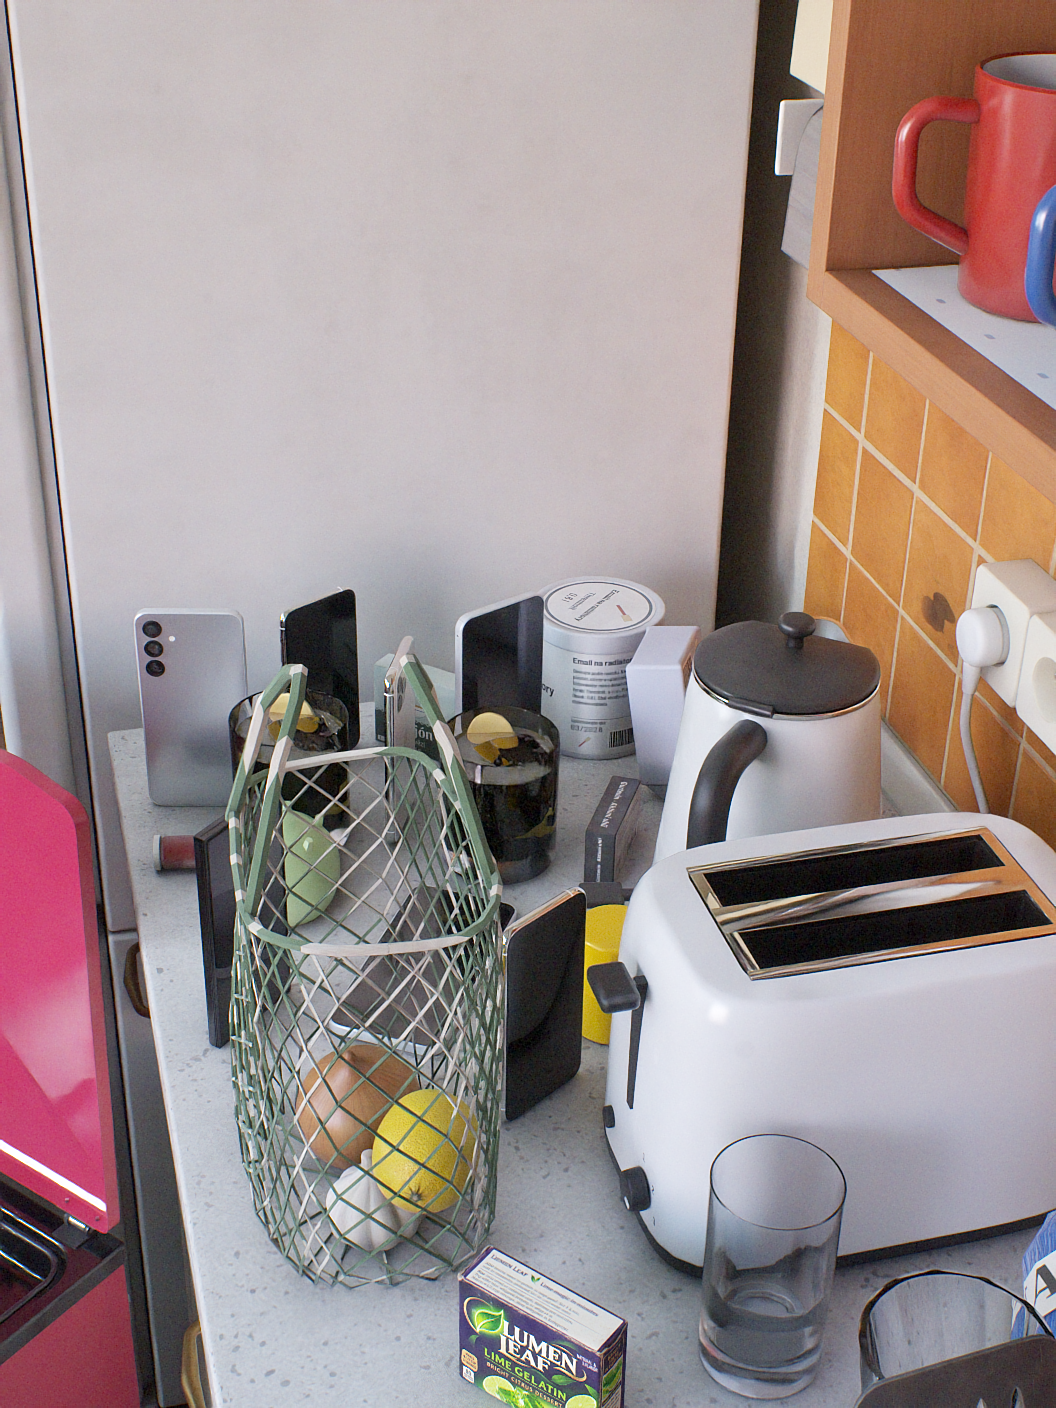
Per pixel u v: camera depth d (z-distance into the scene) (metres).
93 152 1.384
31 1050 1.444
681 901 1.068
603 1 1.427
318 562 1.586
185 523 1.540
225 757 1.465
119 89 1.368
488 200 1.477
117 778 1.518
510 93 1.442
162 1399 2.001
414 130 1.436
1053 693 1.241
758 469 1.775
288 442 1.529
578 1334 0.956
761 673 1.223
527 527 1.621
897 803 1.501
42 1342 1.422
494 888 0.986
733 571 1.870
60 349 1.447
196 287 1.451
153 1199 1.868
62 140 1.375
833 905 1.066
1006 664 1.268
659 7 1.440
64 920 1.356
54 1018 1.409
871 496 1.532
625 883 1.411
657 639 1.478
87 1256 1.456
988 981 1.018
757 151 1.691
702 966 1.018
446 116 1.438
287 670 0.974
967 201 0.817
